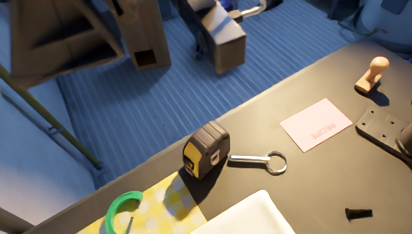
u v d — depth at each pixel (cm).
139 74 172.8
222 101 155.0
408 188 43.0
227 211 41.4
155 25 148.4
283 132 50.7
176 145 51.4
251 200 41.9
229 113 55.2
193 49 184.2
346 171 45.3
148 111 154.1
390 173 44.6
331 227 40.3
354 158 46.6
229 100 155.4
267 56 175.3
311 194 43.4
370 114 50.7
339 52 62.8
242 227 40.0
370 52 62.1
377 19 161.5
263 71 167.6
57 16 14.6
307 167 46.2
